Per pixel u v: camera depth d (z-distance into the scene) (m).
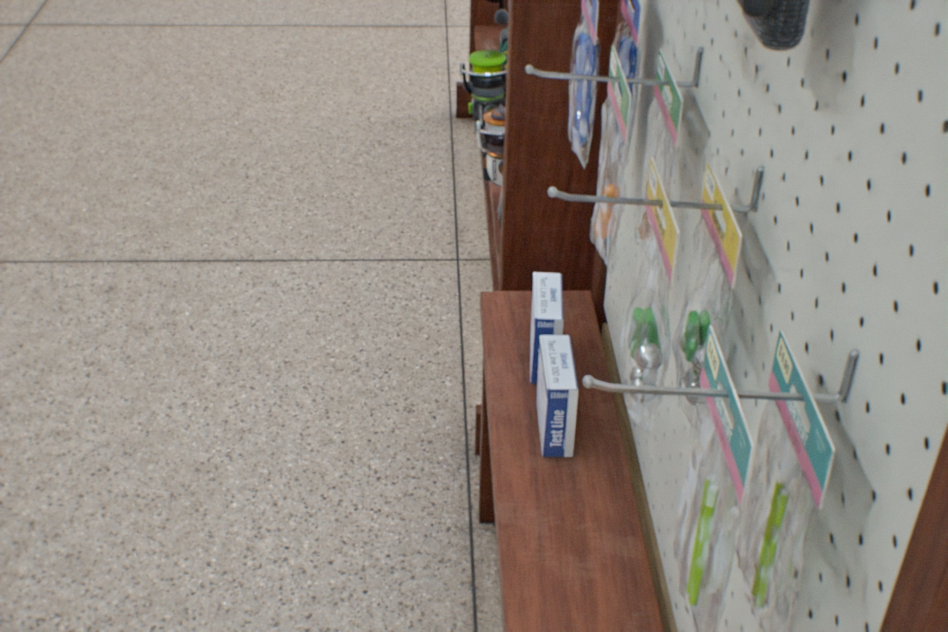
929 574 0.399
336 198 2.004
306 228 1.920
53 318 1.698
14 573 1.297
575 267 1.313
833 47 0.516
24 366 1.604
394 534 1.358
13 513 1.373
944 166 0.406
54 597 1.271
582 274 1.318
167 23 2.648
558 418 0.973
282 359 1.628
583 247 1.298
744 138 0.661
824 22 0.527
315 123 2.242
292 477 1.433
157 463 1.449
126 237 1.886
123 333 1.671
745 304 0.661
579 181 1.249
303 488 1.418
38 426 1.502
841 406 0.509
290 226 1.924
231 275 1.800
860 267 0.486
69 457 1.455
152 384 1.577
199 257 1.841
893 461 0.452
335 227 1.925
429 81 2.413
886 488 0.460
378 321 1.708
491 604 1.275
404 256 1.855
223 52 2.517
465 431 1.510
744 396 0.499
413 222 1.943
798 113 0.565
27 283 1.771
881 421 0.464
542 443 0.994
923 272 0.424
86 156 2.112
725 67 0.701
